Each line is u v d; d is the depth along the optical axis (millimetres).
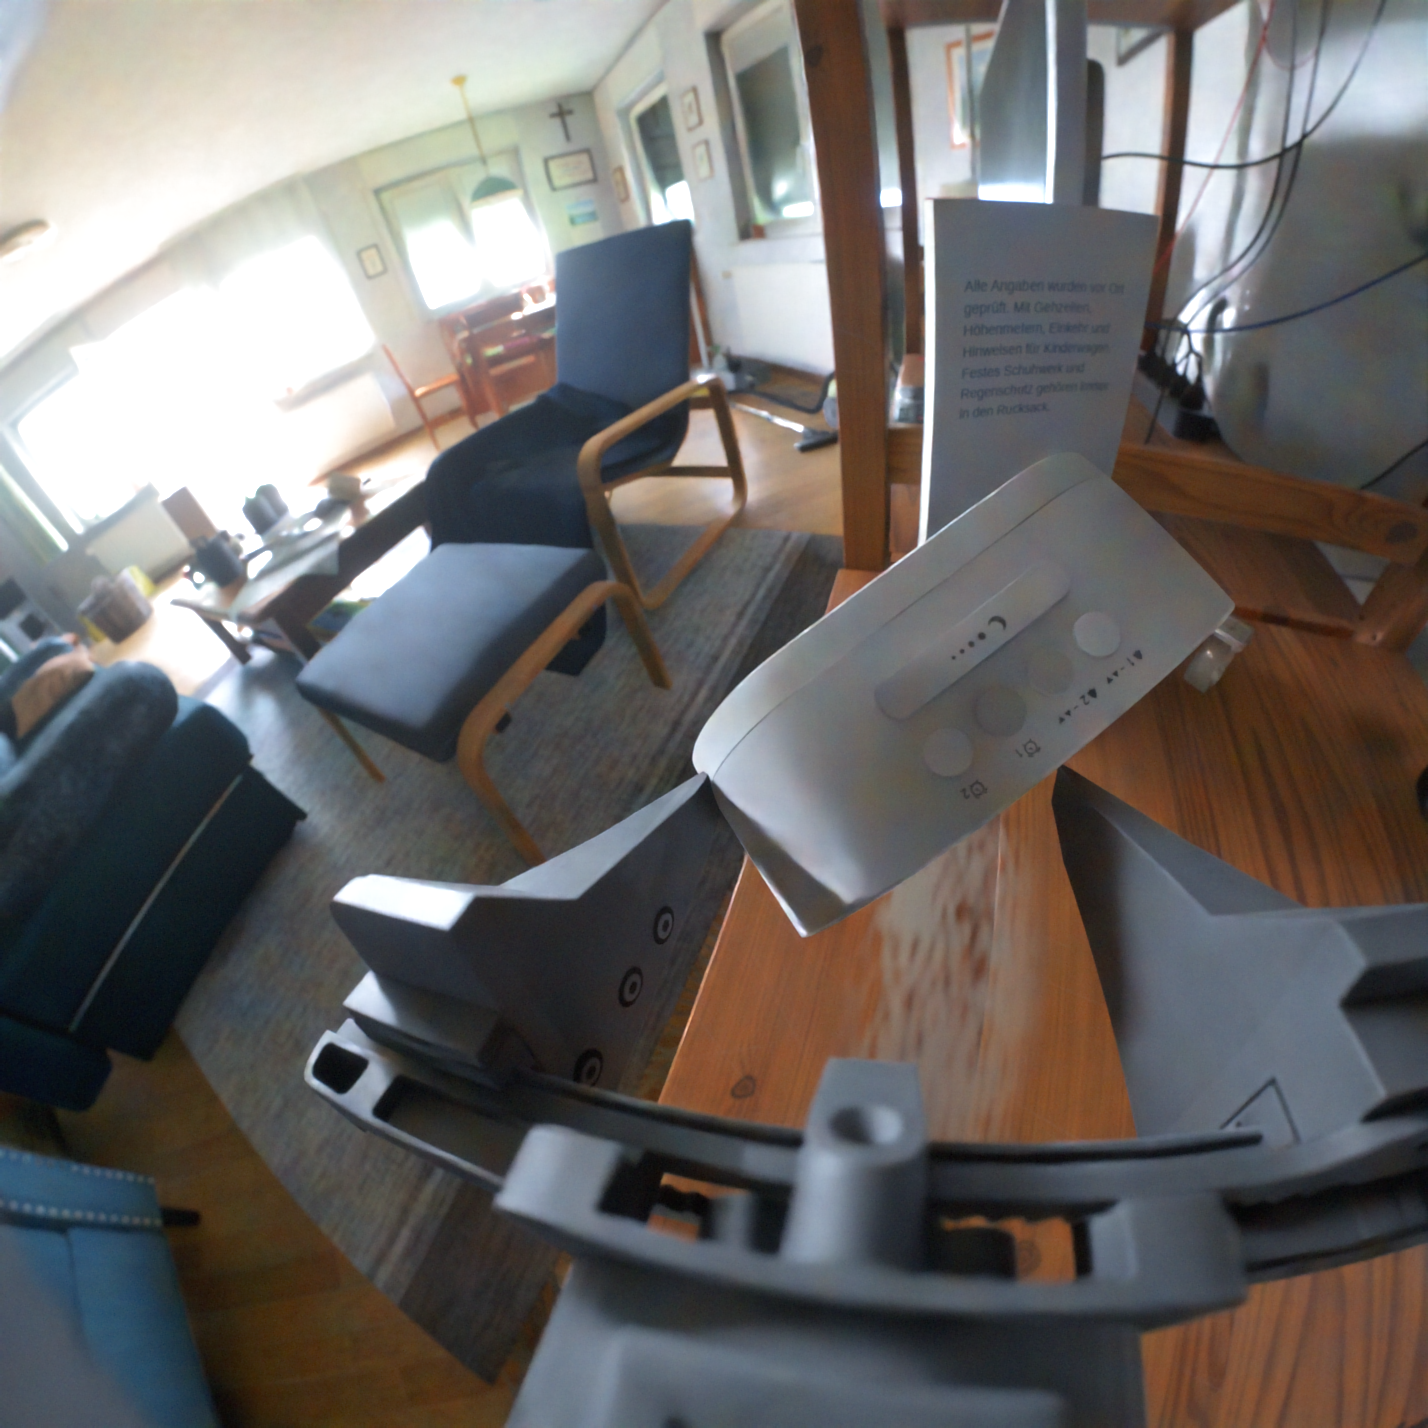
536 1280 547
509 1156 57
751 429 2448
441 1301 524
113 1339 265
